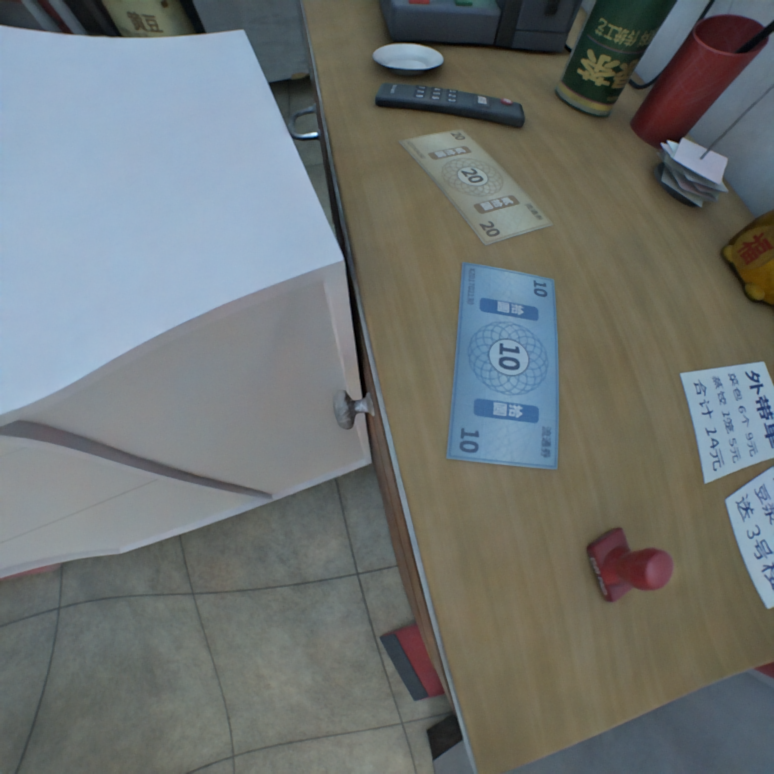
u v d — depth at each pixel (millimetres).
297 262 206
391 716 852
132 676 816
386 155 311
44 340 182
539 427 243
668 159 317
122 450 324
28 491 296
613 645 201
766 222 272
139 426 300
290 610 938
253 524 1003
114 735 776
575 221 302
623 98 409
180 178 227
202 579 937
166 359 236
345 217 285
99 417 250
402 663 908
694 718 464
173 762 767
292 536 1003
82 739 773
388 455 264
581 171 329
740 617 208
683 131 343
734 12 348
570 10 383
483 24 386
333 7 440
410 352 253
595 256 292
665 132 348
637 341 270
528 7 374
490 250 283
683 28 387
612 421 249
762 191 343
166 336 194
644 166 352
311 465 783
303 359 334
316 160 1430
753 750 414
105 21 1431
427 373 249
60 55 270
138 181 226
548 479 234
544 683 192
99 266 200
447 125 334
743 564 220
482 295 269
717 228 334
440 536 220
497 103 334
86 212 215
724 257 312
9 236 204
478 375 250
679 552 222
